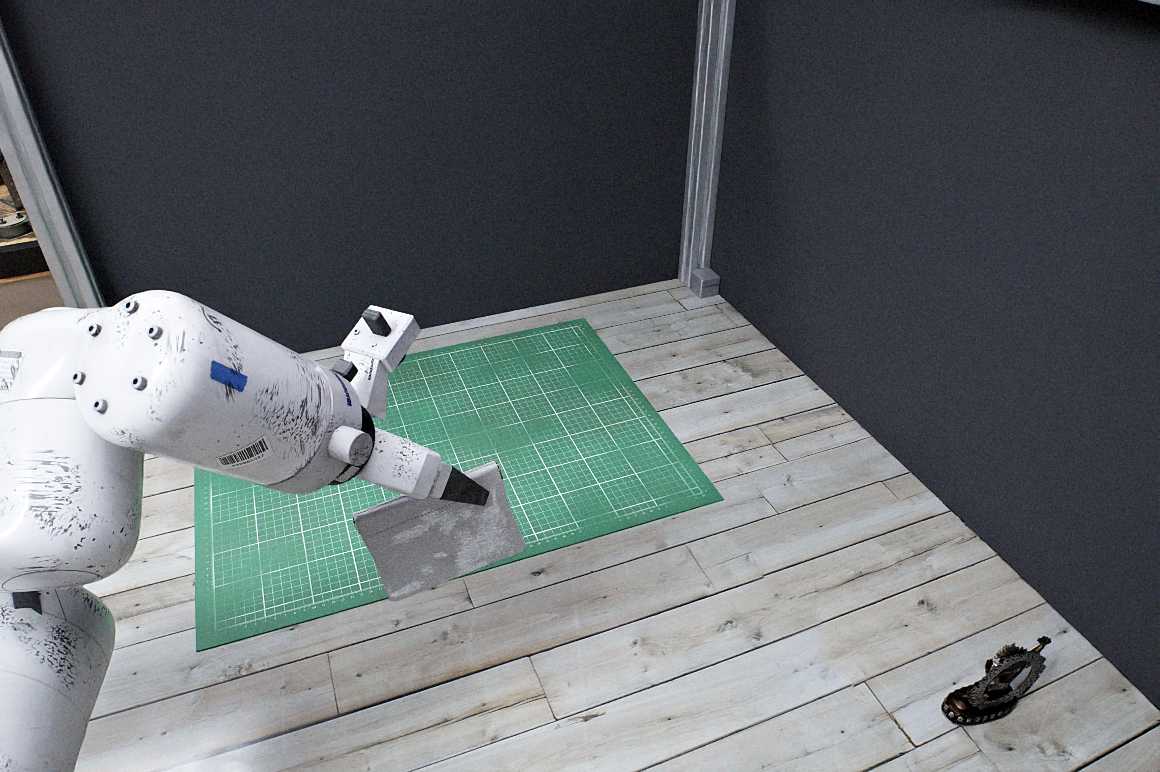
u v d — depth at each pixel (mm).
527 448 1021
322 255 1132
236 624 797
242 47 944
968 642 778
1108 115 639
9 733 382
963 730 701
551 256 1275
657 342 1228
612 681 748
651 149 1233
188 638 785
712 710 722
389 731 706
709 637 788
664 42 1142
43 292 1338
